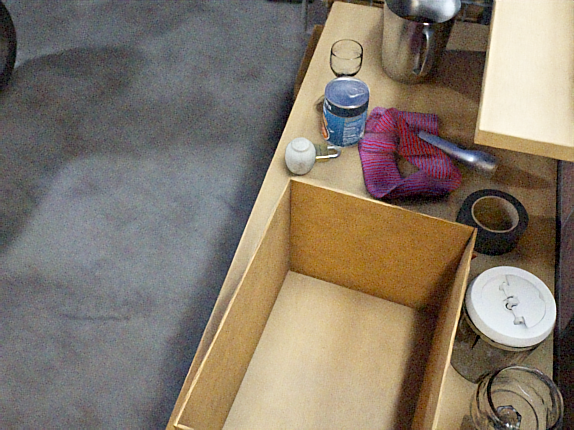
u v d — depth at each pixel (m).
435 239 0.878
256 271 0.842
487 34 1.485
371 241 0.935
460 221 1.113
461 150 1.212
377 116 1.288
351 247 0.965
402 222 0.874
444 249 0.888
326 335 1.011
